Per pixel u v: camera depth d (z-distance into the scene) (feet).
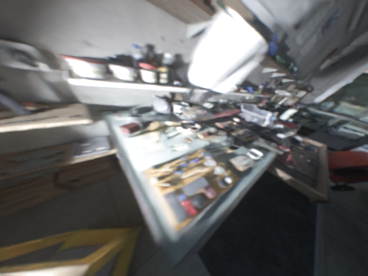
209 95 0.812
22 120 1.166
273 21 0.360
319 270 2.291
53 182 2.328
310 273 2.221
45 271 0.594
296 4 0.303
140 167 1.170
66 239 1.636
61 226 2.107
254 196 3.493
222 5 1.353
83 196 2.596
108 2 1.190
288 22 0.345
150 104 2.556
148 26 1.507
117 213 2.444
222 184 1.094
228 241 2.403
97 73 1.188
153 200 0.918
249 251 2.328
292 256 2.396
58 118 1.317
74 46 1.299
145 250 2.054
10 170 1.514
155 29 1.571
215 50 0.444
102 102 1.955
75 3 1.093
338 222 3.300
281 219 3.039
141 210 2.583
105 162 2.752
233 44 0.427
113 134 1.553
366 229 3.283
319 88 9.979
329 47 6.109
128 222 2.351
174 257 0.667
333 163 3.440
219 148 1.773
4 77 1.206
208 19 1.418
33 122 1.173
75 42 1.280
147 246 2.103
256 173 1.441
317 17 3.385
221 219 0.891
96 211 2.404
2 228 1.945
